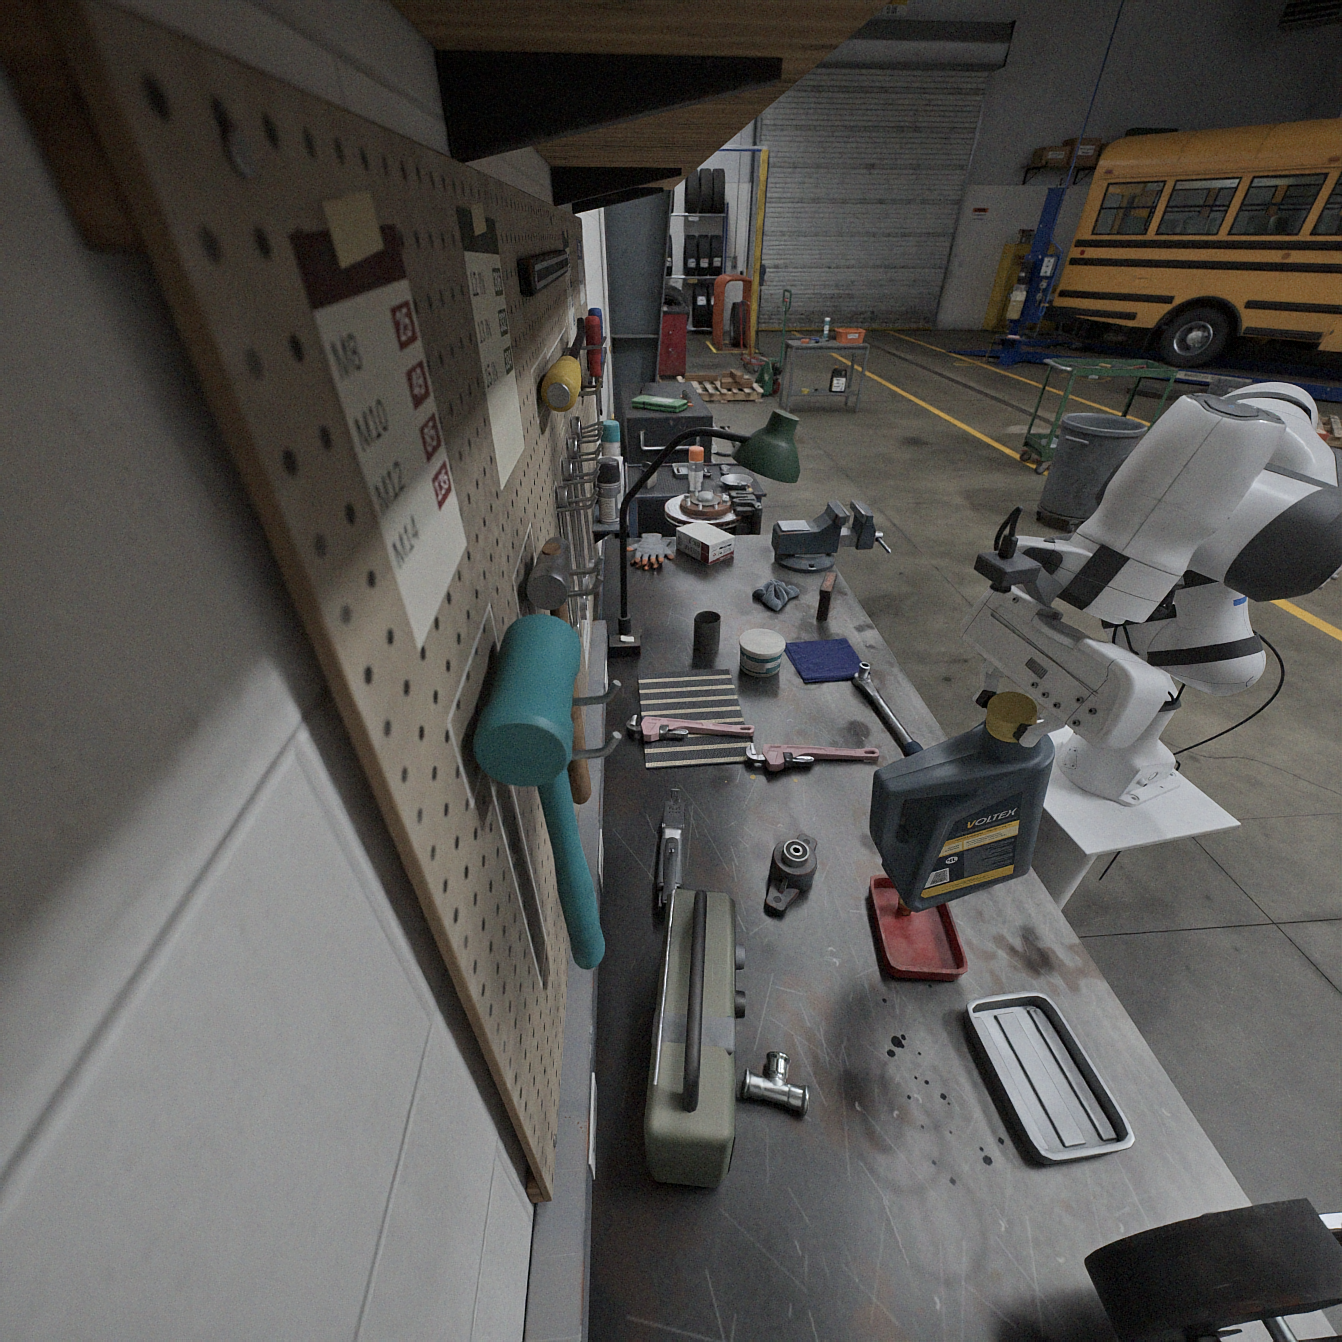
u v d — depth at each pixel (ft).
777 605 5.527
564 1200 1.842
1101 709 1.679
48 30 0.362
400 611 0.807
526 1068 1.502
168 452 0.496
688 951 2.383
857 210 40.682
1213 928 6.159
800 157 38.866
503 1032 1.282
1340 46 37.876
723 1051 2.091
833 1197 2.163
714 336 38.704
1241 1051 5.221
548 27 1.124
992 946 2.930
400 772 0.786
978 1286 1.981
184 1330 0.477
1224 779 7.843
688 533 6.416
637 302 12.661
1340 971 5.794
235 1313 0.534
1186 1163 2.246
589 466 4.861
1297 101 39.548
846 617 5.456
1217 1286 1.416
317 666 0.715
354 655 0.670
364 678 0.693
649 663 4.859
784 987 2.767
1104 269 29.673
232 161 0.488
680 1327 1.904
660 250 12.162
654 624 5.347
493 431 1.405
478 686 1.190
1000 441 20.780
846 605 5.634
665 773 3.866
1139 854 6.885
